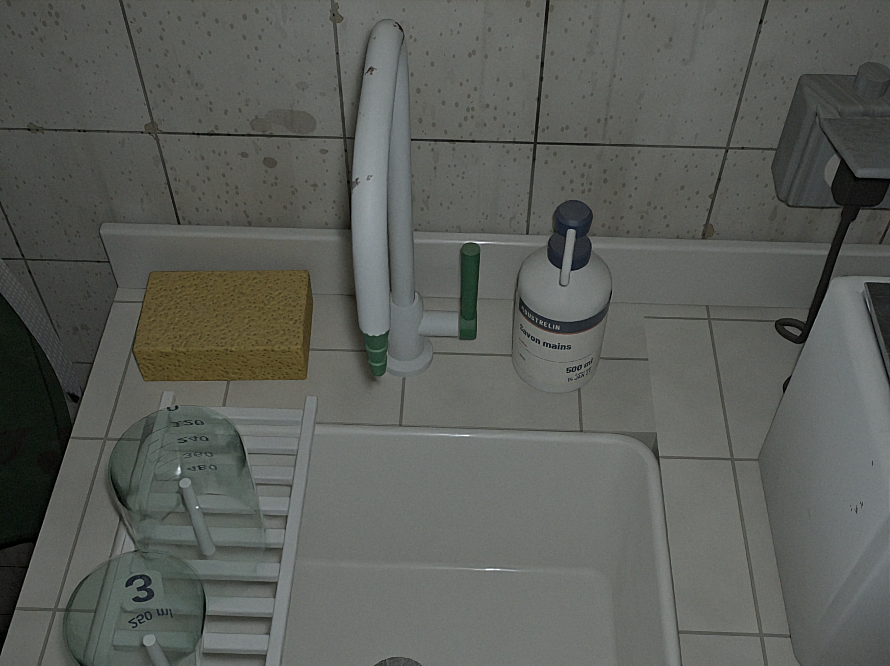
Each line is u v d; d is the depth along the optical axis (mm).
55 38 786
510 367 917
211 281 919
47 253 965
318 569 1034
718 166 858
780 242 911
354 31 772
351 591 1019
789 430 764
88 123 847
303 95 818
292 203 906
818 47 769
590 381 907
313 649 981
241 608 758
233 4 759
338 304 963
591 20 758
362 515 971
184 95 822
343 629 994
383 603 1011
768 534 813
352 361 920
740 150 844
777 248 906
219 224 929
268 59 794
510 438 870
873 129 724
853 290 677
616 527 957
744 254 909
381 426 875
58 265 977
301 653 979
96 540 807
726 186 874
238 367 890
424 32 771
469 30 768
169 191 901
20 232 945
